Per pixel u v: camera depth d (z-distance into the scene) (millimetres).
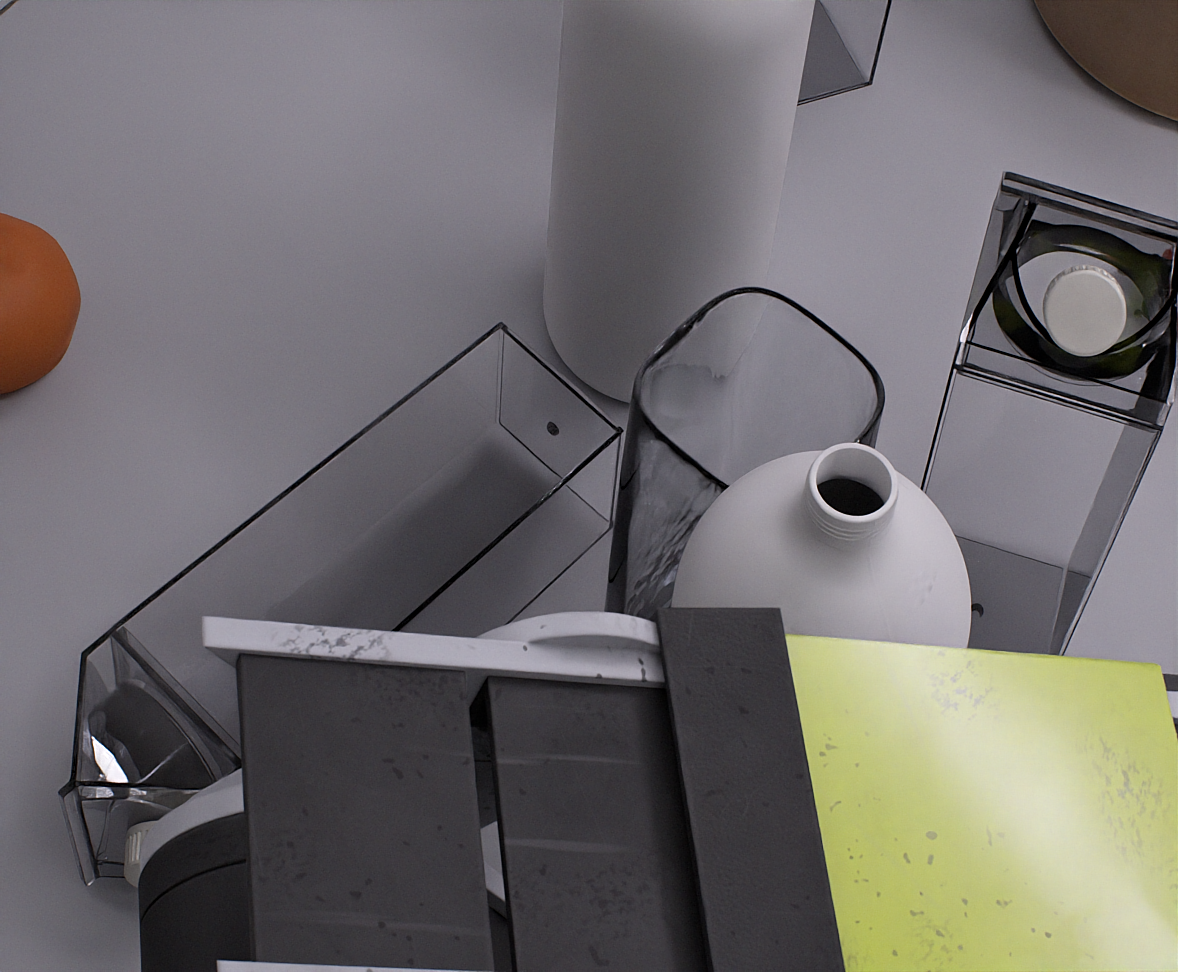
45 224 989
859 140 1032
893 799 421
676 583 698
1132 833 434
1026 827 427
